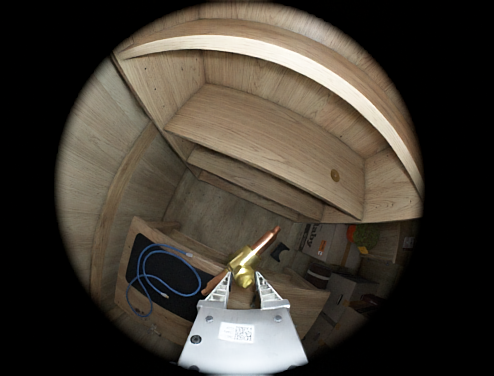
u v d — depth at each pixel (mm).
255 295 356
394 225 399
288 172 310
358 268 792
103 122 196
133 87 153
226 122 333
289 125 352
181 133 314
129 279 317
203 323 56
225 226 828
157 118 274
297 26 115
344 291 491
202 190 873
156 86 207
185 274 361
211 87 374
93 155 204
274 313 66
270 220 861
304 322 326
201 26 87
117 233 385
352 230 475
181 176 869
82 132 142
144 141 388
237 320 61
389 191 214
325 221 507
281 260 795
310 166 322
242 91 377
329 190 310
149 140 412
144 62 134
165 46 78
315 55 72
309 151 334
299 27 116
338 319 375
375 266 617
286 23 118
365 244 362
